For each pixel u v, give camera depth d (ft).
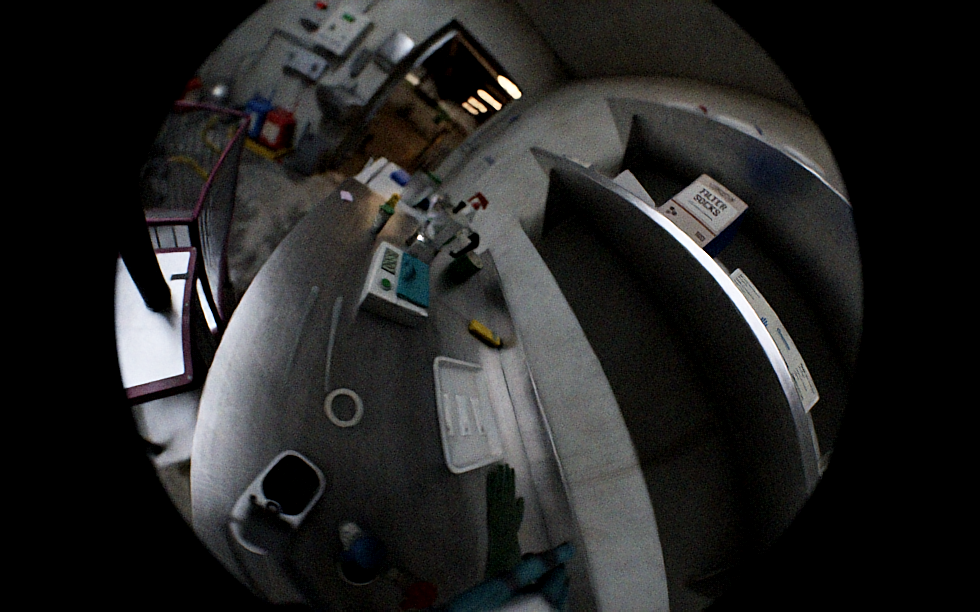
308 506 0.245
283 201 2.973
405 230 1.747
